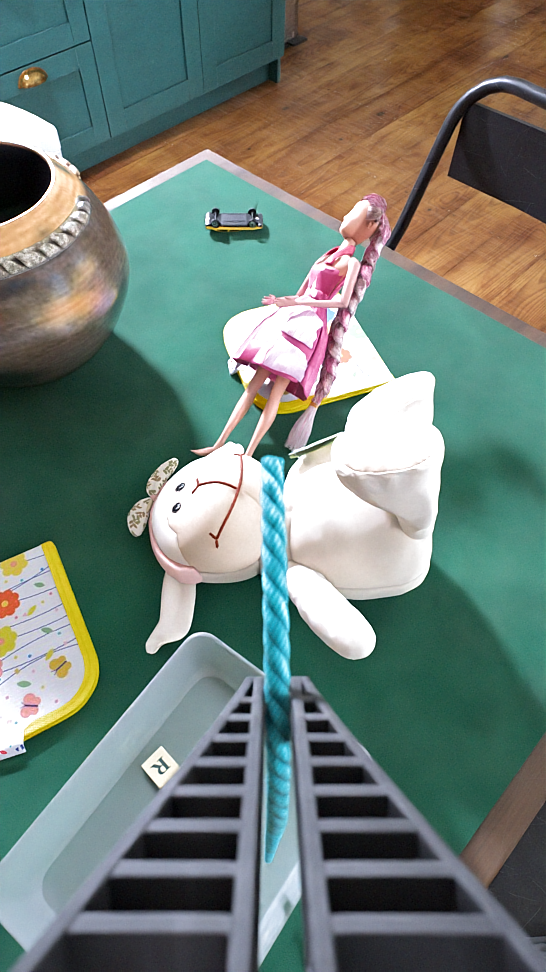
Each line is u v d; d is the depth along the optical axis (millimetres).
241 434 597
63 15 1779
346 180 2144
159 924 62
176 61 2129
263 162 2212
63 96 1919
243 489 455
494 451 583
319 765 94
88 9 1811
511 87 891
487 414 608
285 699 124
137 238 767
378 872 69
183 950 61
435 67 2601
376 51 2688
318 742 102
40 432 600
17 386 584
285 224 781
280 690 123
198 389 629
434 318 683
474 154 993
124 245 583
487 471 570
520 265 1884
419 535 419
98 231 537
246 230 774
